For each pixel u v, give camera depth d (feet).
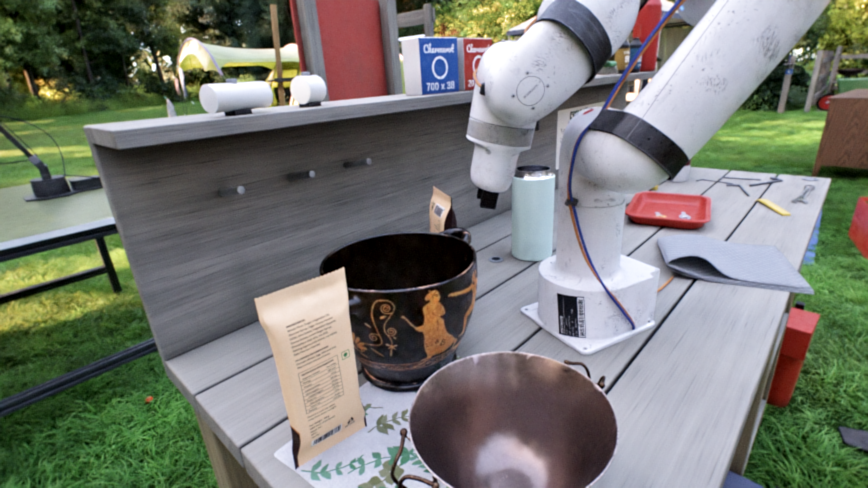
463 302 1.483
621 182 1.365
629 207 3.239
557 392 1.210
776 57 1.221
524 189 2.487
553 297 1.837
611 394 1.534
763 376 3.267
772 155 17.182
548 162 3.927
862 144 13.293
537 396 1.246
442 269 1.869
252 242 2.049
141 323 7.664
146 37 140.942
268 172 2.037
